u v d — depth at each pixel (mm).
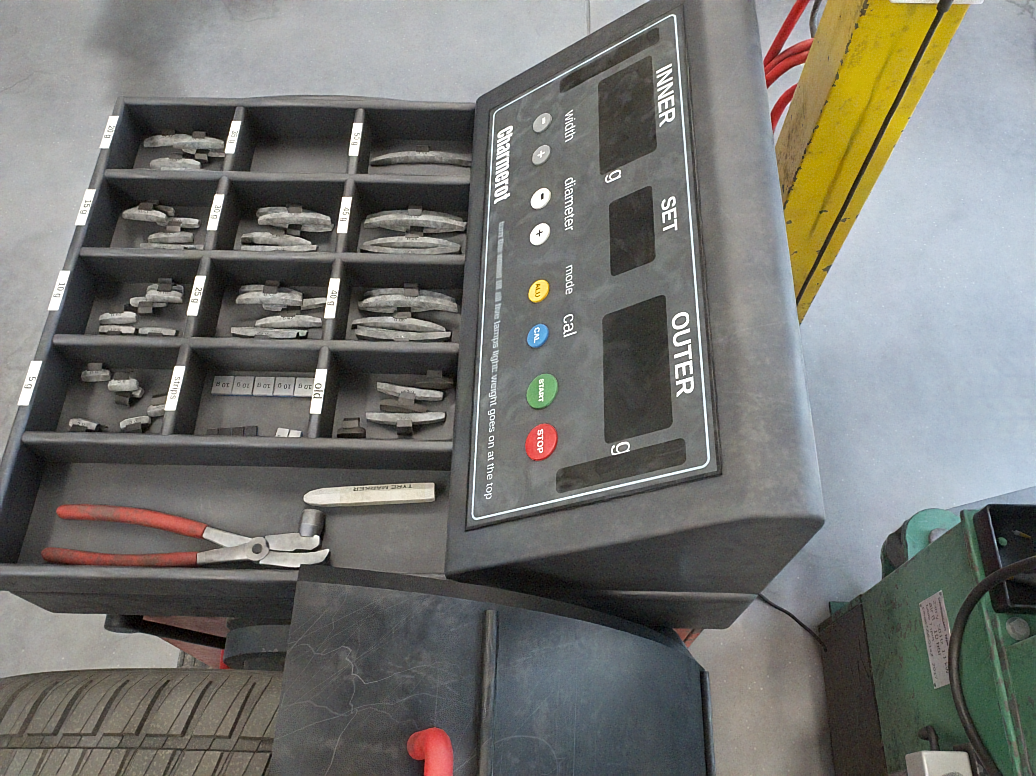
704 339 627
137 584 720
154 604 781
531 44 2190
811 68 995
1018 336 1806
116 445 767
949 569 1044
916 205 1960
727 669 1506
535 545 652
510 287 776
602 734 606
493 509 688
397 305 860
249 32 2209
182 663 1415
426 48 2184
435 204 926
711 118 710
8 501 747
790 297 633
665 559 642
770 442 576
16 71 2148
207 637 934
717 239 658
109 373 842
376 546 769
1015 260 1893
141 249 857
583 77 827
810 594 1565
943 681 1051
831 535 1614
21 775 595
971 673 987
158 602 774
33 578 711
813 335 1808
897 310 1835
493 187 846
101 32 2209
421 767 525
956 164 2014
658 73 765
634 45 799
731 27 752
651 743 643
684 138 716
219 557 752
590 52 839
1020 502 1348
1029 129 2062
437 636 562
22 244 1912
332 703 523
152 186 911
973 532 994
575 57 850
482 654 569
